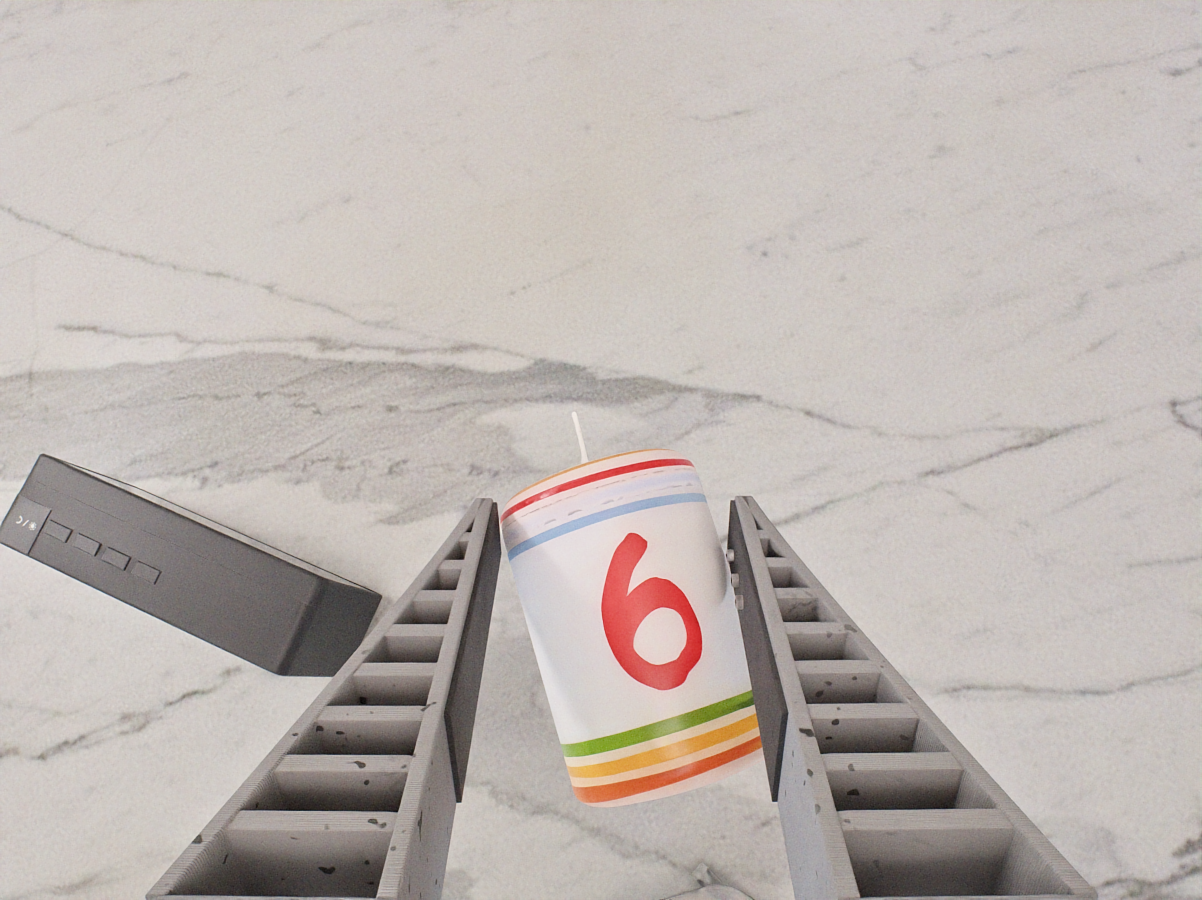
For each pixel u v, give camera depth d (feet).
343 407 1.508
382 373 1.516
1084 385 1.389
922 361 1.426
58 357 1.590
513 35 1.666
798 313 1.468
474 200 1.584
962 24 1.576
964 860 0.400
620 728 0.600
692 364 1.464
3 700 1.437
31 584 1.484
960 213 1.484
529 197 1.574
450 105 1.640
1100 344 1.403
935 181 1.503
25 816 1.385
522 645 1.376
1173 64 1.515
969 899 0.356
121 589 1.201
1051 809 1.242
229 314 1.576
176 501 1.495
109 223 1.652
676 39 1.627
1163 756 1.244
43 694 1.433
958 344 1.427
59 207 1.673
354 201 1.608
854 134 1.541
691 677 0.602
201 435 1.521
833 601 0.540
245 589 1.183
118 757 1.395
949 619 1.321
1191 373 1.377
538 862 1.293
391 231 1.585
